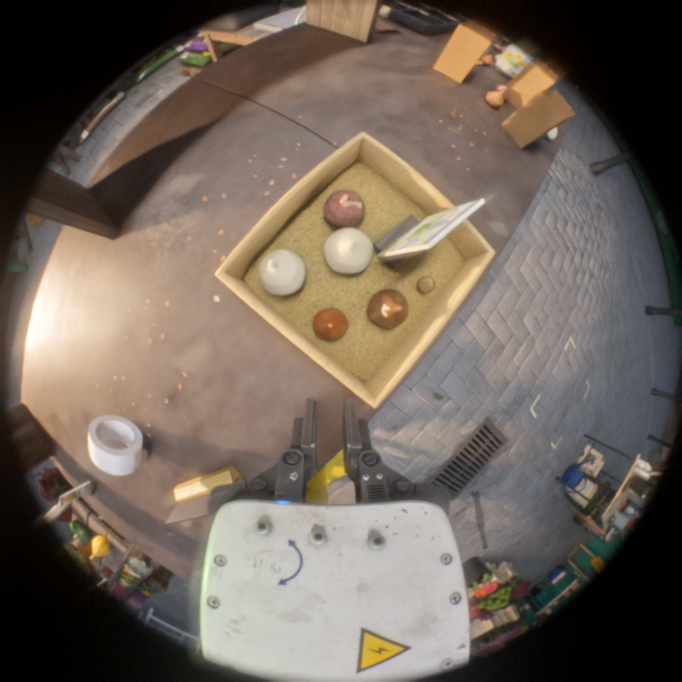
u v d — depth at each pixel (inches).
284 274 9.81
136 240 11.39
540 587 89.25
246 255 10.18
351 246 9.65
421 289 11.81
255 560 2.27
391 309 10.32
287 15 14.58
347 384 10.47
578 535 81.72
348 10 6.72
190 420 13.15
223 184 11.75
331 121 11.86
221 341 12.88
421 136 12.56
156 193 11.14
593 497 56.72
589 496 48.82
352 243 9.49
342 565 2.33
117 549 15.96
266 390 13.47
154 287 11.99
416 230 9.74
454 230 11.36
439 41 10.84
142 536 13.70
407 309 11.07
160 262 11.86
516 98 11.58
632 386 63.95
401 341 12.60
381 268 11.90
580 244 48.60
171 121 10.23
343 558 2.43
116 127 29.36
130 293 11.77
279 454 13.99
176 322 12.43
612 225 50.81
